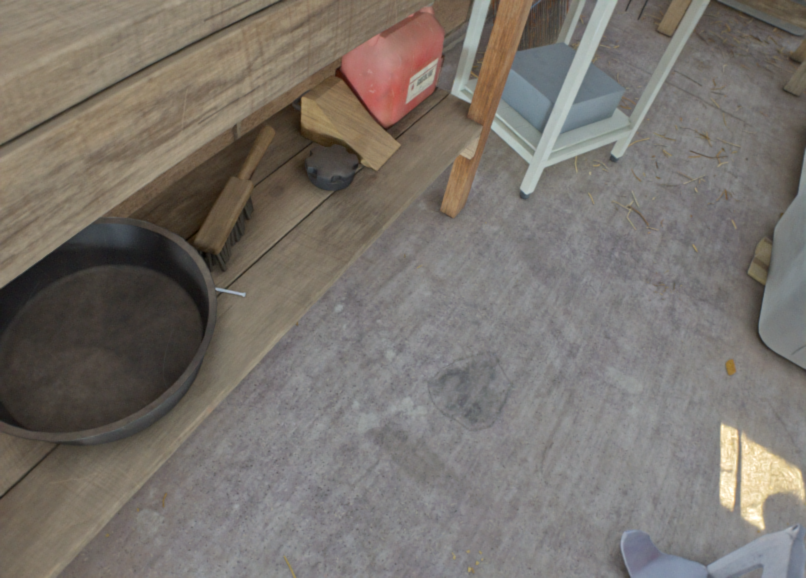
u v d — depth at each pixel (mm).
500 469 1055
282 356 1136
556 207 1532
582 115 1477
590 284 1376
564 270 1392
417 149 1120
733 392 1239
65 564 605
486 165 1596
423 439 1071
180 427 712
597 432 1130
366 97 1092
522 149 1454
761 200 1720
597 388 1195
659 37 2354
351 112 1069
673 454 1121
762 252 1538
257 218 949
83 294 805
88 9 308
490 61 1091
